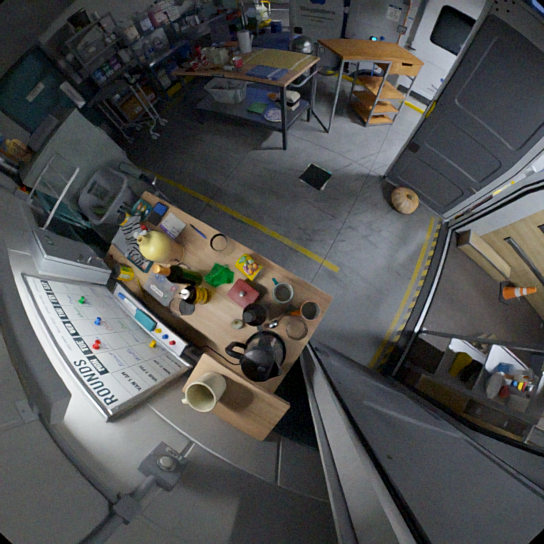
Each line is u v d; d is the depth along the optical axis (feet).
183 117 7.463
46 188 2.860
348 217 5.868
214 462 0.986
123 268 2.790
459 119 2.518
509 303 4.609
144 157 7.187
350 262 5.619
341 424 1.062
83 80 4.420
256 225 6.063
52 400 0.439
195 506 0.577
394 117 6.073
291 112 5.710
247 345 2.382
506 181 2.663
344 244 5.728
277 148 6.563
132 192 3.605
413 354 4.926
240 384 1.566
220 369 1.604
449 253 5.345
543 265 2.976
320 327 5.369
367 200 5.920
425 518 0.243
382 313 5.266
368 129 6.479
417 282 5.311
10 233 1.302
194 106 6.176
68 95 4.441
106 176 3.666
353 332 5.255
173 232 3.087
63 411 0.483
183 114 7.517
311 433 1.945
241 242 6.006
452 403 3.883
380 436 0.934
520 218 2.935
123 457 0.641
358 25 4.458
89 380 0.933
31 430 0.357
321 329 5.356
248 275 2.651
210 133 7.025
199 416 1.403
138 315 2.140
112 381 1.092
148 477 0.592
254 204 6.202
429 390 4.105
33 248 1.462
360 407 1.385
